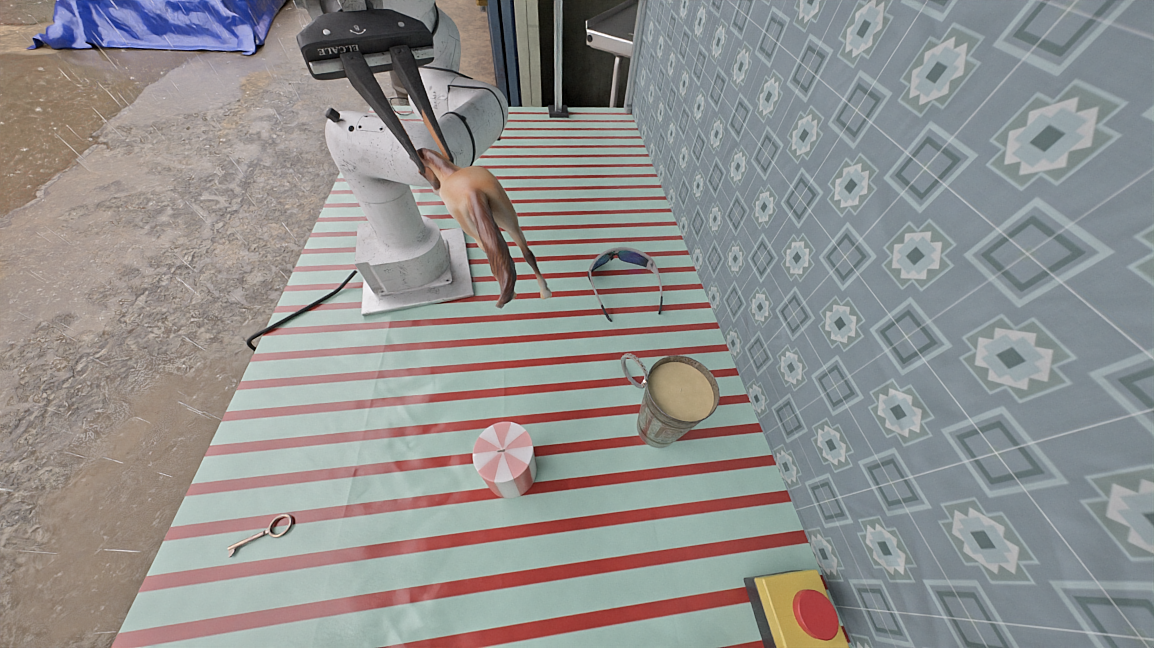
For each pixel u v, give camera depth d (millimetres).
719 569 450
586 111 1144
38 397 1307
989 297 268
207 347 1454
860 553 395
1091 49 214
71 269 1639
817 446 447
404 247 614
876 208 351
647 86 988
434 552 443
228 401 1327
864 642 399
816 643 373
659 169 935
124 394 1324
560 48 981
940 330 302
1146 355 202
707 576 445
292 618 400
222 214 1901
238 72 2853
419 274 644
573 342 633
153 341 1448
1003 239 258
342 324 626
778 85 476
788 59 455
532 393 572
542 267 735
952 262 290
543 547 452
